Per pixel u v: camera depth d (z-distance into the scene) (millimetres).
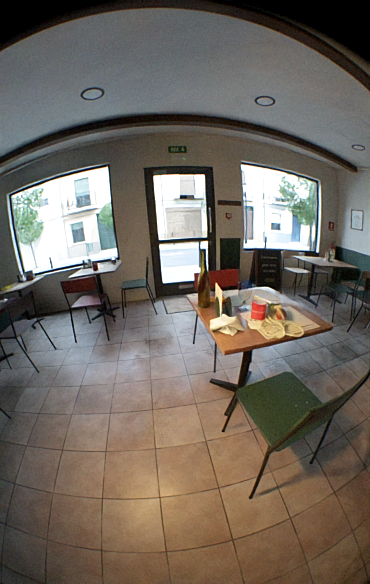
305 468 802
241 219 3005
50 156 2081
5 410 1303
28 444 1047
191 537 583
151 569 414
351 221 2663
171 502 778
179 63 631
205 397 1468
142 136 2165
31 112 866
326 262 2563
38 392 1549
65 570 316
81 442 1130
